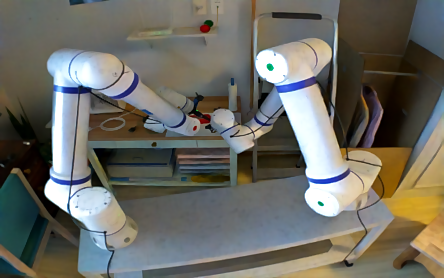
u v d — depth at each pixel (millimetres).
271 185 1400
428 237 1340
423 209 1949
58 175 1011
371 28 1651
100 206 972
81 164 1041
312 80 910
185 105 1454
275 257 1415
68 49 891
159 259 1076
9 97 2107
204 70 1951
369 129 1693
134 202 1328
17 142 1633
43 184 1756
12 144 1617
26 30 1688
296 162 2463
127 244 1122
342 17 1616
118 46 1814
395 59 1793
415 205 1990
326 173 1005
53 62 874
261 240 1143
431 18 1419
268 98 1246
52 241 1815
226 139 1385
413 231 1795
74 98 913
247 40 1781
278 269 1448
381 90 1988
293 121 978
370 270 1586
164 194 2202
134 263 1058
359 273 1578
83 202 986
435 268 1268
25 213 1234
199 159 2017
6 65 1884
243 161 2495
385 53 1770
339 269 1617
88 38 1762
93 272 1040
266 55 879
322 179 1012
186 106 1462
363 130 1666
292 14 1386
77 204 978
